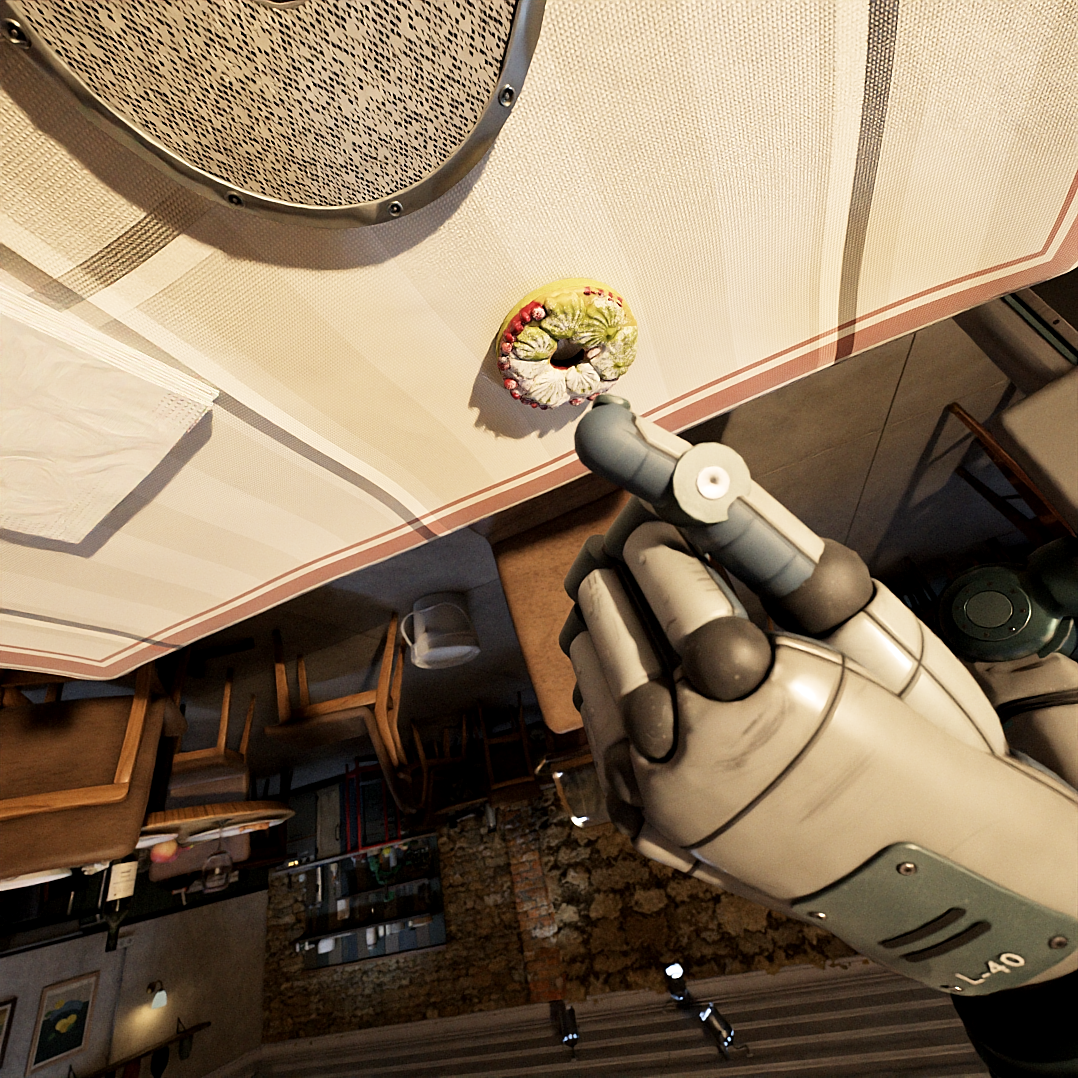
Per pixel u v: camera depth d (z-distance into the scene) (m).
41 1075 4.271
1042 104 0.223
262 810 1.794
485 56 0.164
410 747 5.216
